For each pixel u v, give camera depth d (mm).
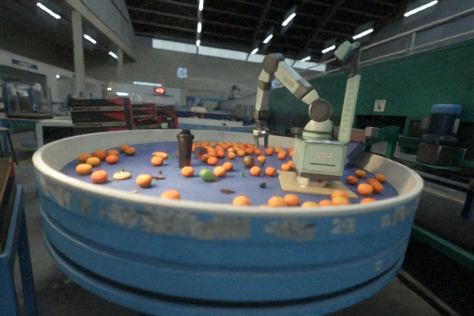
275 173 1257
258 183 1106
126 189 892
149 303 592
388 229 681
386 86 1695
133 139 1916
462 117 1210
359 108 1963
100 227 590
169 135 2238
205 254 545
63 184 620
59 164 1095
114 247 585
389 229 685
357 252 630
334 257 601
